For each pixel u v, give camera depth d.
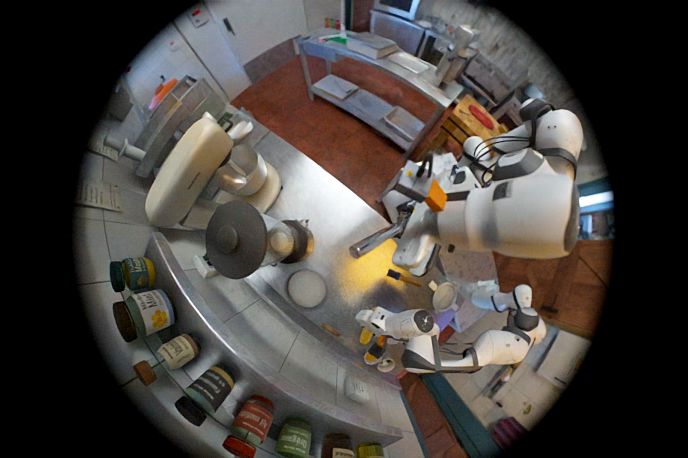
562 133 0.086
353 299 0.652
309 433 0.141
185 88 0.512
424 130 1.052
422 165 0.162
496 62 0.795
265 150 0.693
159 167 0.384
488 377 0.715
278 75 1.700
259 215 0.255
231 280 0.502
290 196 0.678
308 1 0.828
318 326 0.644
